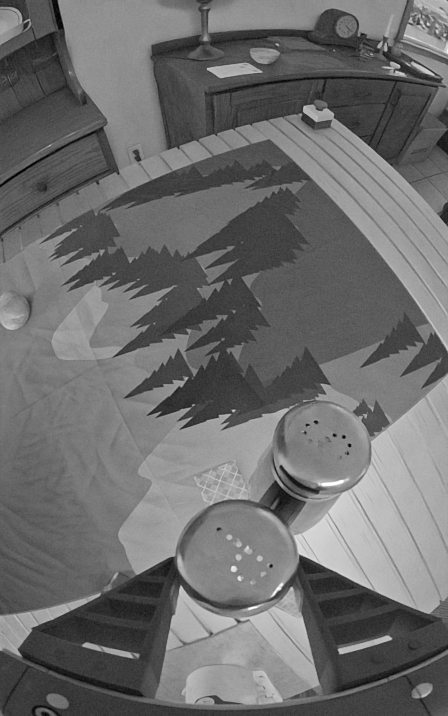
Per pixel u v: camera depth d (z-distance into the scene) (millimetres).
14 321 487
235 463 468
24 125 606
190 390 500
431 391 506
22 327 525
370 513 447
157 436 479
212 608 83
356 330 535
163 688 326
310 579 92
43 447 466
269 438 481
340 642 63
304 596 83
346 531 440
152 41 678
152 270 560
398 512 454
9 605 364
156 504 449
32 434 471
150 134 1127
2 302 476
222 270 562
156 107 1004
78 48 556
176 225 590
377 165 671
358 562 423
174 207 604
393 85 843
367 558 424
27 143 572
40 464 457
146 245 576
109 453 469
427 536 431
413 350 527
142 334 525
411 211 627
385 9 598
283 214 603
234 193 617
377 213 618
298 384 506
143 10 506
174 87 787
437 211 1608
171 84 788
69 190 769
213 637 375
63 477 454
